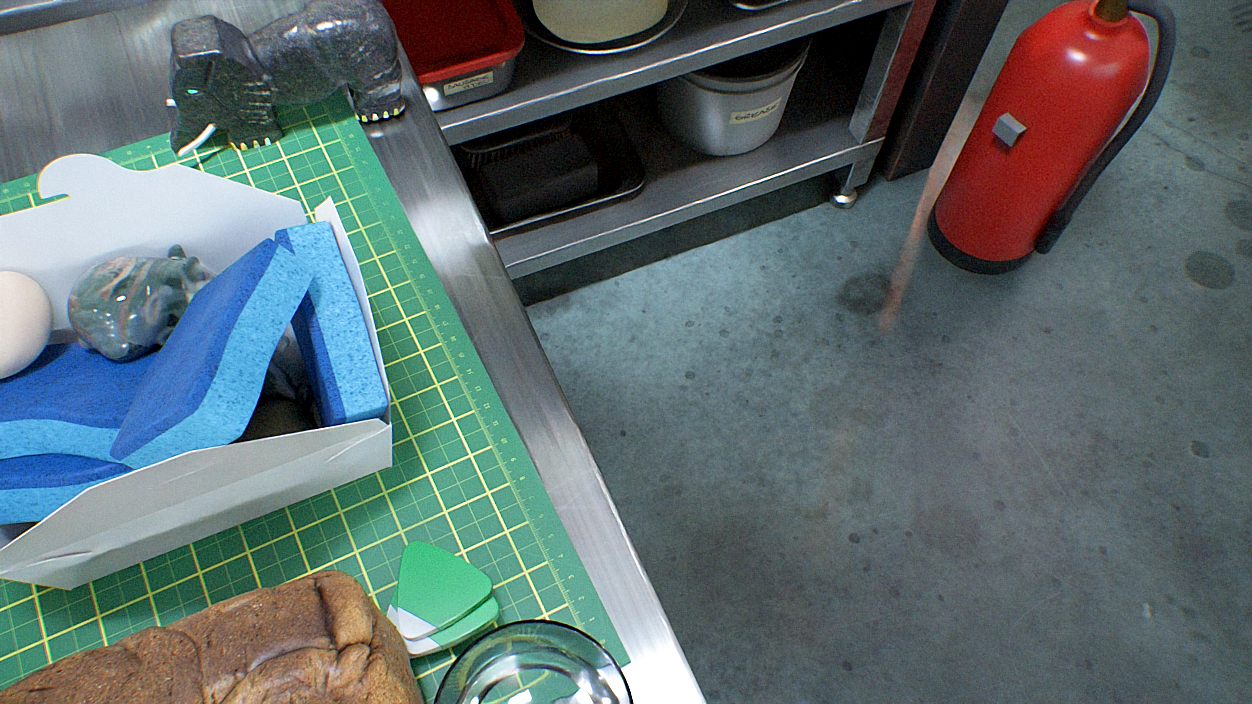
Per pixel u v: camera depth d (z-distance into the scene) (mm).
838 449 1345
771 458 1337
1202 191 1566
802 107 1443
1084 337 1436
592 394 1380
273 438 436
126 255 525
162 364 455
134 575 534
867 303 1459
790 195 1554
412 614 498
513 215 1314
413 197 664
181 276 506
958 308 1457
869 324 1442
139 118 692
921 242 1514
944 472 1331
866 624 1231
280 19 624
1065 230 1528
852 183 1485
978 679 1202
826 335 1432
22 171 668
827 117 1434
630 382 1390
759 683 1195
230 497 506
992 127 1295
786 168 1388
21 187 657
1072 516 1304
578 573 537
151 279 493
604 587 537
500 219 1316
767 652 1212
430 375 595
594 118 1424
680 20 1129
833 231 1522
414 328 610
